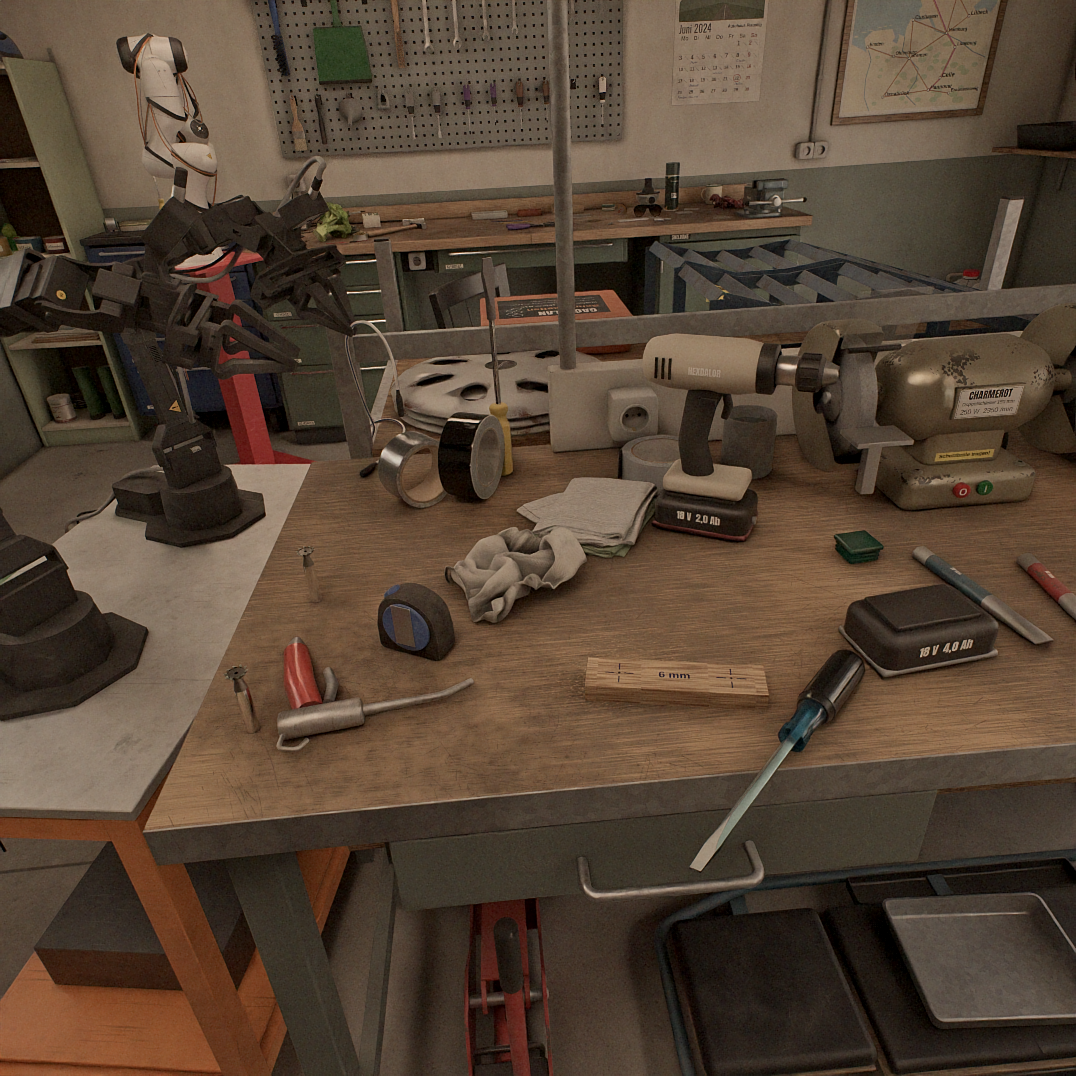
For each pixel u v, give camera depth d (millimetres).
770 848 660
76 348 3923
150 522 1392
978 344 916
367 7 3305
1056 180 3796
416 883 646
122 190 3597
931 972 1245
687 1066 1164
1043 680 685
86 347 3924
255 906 701
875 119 3687
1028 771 634
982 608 782
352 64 3367
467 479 993
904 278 1452
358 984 1381
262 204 3670
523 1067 991
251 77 3418
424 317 3989
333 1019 821
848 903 1472
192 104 3005
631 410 1121
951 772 628
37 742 921
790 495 1018
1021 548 877
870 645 699
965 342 920
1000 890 1390
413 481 1113
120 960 1206
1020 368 901
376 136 3544
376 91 3457
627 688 675
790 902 1479
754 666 692
